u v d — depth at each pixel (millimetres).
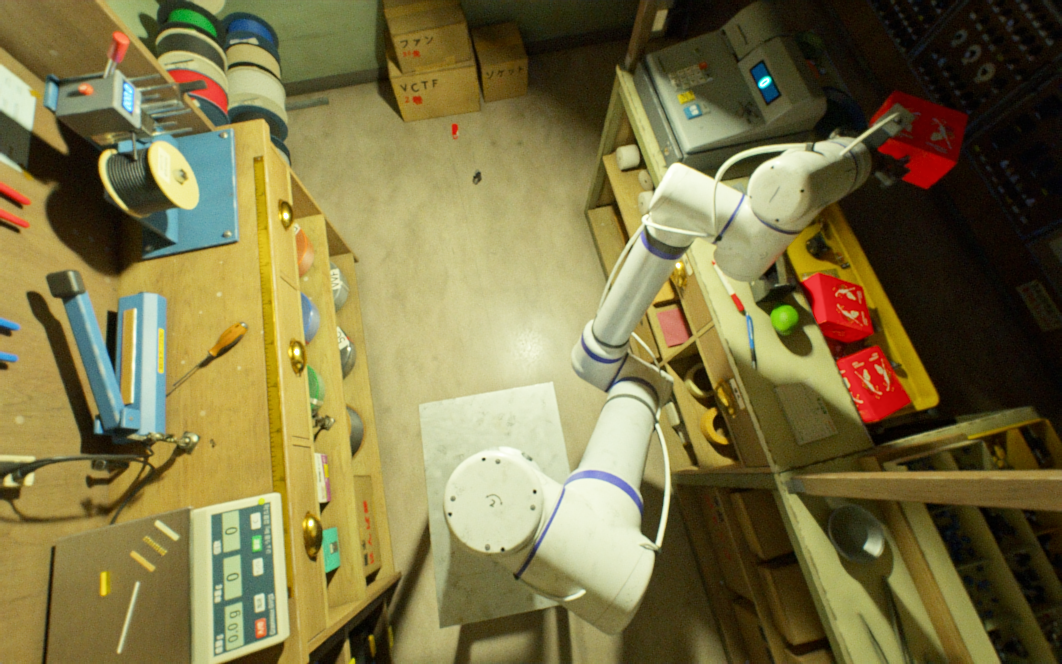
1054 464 966
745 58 1115
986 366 1846
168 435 869
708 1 2477
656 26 1171
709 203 785
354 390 1690
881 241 2022
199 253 1077
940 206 2083
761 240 769
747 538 1250
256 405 966
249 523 844
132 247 1080
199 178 1128
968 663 812
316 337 1452
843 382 1020
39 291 858
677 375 1449
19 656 698
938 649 859
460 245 1988
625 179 1609
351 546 1263
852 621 872
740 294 1084
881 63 2221
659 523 1643
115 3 1269
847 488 789
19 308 814
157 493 909
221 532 821
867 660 852
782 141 1142
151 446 937
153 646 729
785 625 1132
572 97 2255
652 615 1551
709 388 1437
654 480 1690
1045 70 1626
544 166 2124
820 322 1079
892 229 2042
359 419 1632
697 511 1592
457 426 1002
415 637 1522
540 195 2074
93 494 875
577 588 670
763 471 1019
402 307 1893
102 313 988
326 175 2092
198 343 1007
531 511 685
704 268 1104
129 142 982
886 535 921
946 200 2058
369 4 1920
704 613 1555
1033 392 1814
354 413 1615
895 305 1925
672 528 1638
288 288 1175
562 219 2035
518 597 898
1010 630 824
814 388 1006
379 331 1858
